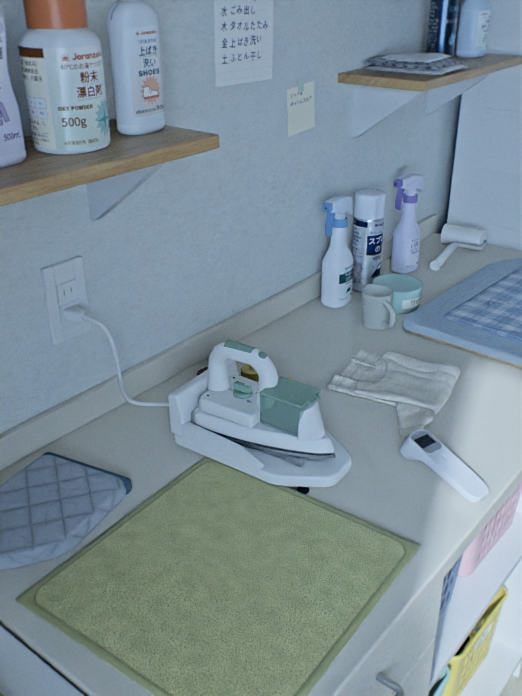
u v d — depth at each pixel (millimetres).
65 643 819
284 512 1000
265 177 1399
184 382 1314
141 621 840
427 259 1835
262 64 1300
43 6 828
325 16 1401
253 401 1100
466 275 1742
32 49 841
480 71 1541
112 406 1233
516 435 1164
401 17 1603
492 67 1580
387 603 866
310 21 1371
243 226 1390
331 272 1547
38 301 1075
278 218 1468
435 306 1528
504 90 1786
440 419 1205
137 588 883
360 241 1608
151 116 986
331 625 833
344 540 952
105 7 1023
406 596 875
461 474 1032
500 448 1134
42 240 1051
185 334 1349
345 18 1450
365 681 881
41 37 836
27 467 1054
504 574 1447
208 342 1382
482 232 1857
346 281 1565
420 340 1451
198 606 858
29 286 1056
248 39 1256
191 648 807
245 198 1371
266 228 1447
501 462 1103
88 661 798
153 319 1273
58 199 1052
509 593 1706
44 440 1139
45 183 803
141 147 924
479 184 1908
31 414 1126
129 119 971
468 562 1413
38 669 790
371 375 1327
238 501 1021
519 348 1363
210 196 1295
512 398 1261
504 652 1752
